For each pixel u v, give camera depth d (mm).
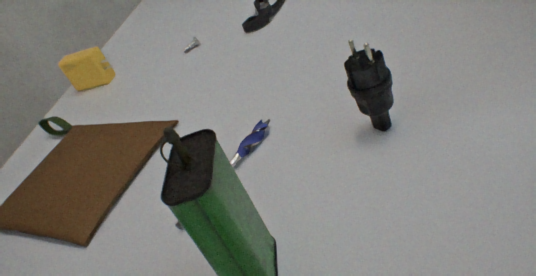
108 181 555
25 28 1019
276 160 495
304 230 409
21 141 971
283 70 630
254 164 504
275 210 441
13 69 978
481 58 495
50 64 1067
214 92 656
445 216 367
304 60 629
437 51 533
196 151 336
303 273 376
